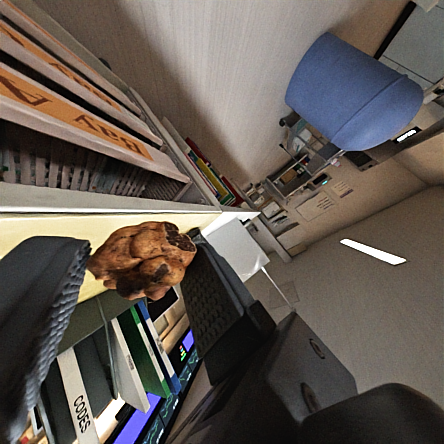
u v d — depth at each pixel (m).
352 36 1.056
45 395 0.262
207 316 0.051
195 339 0.053
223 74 0.736
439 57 1.138
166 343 2.850
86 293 0.248
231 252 0.587
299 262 2.878
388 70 0.765
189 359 1.803
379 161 2.281
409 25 1.149
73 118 0.172
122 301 0.329
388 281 1.337
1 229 0.068
